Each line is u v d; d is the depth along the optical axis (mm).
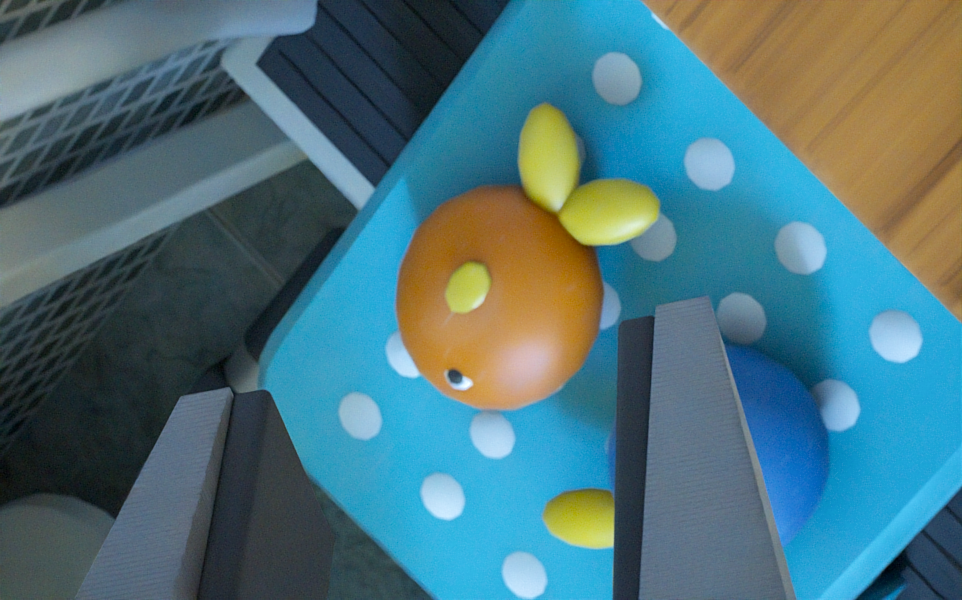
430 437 892
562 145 813
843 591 844
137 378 1443
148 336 1432
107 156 1213
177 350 1426
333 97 1100
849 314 812
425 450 895
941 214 346
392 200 873
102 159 1211
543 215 821
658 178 828
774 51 349
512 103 843
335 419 908
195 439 137
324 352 902
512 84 841
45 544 1330
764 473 801
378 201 878
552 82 835
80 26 981
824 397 823
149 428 1449
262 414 138
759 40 350
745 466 122
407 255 843
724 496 121
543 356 826
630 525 124
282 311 1316
